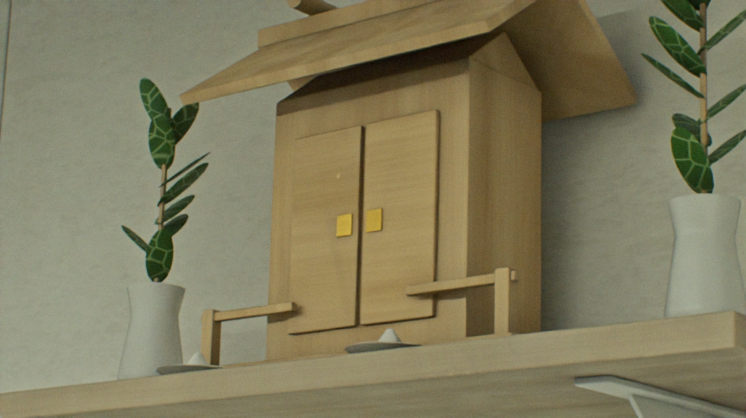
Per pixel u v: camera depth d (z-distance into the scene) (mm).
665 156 1156
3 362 1531
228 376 1026
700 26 1038
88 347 1466
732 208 999
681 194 1142
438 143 1100
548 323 1185
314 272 1138
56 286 1508
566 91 1179
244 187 1392
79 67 1551
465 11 1092
